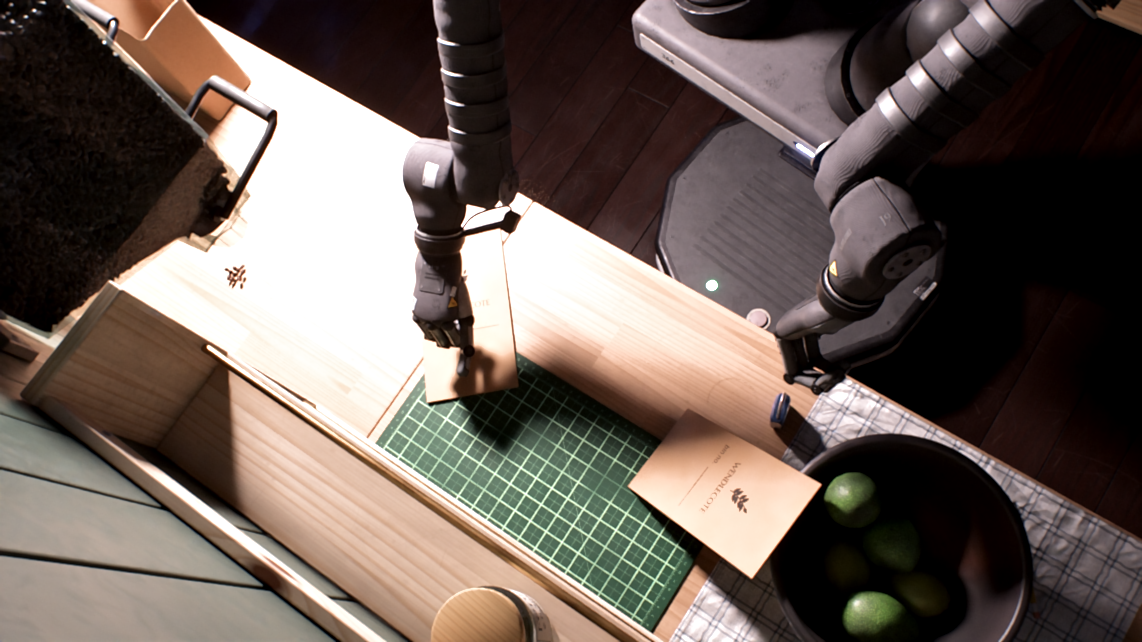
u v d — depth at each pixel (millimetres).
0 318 915
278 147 1533
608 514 1277
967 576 1145
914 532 1125
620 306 1366
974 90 836
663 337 1343
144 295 1487
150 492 679
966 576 1146
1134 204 2213
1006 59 816
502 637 658
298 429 843
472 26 1042
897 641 1082
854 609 1089
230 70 1527
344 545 806
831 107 1298
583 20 2586
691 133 2436
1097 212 2220
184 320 1464
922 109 841
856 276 899
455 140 1130
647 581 1244
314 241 1472
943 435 1245
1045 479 2062
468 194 1168
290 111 1550
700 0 1323
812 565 1181
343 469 826
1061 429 2088
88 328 721
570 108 2510
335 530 811
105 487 625
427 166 1179
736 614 1217
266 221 1495
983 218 2256
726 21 1329
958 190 2286
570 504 1289
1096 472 2051
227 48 1608
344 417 1377
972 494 1122
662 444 1285
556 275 1395
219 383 868
